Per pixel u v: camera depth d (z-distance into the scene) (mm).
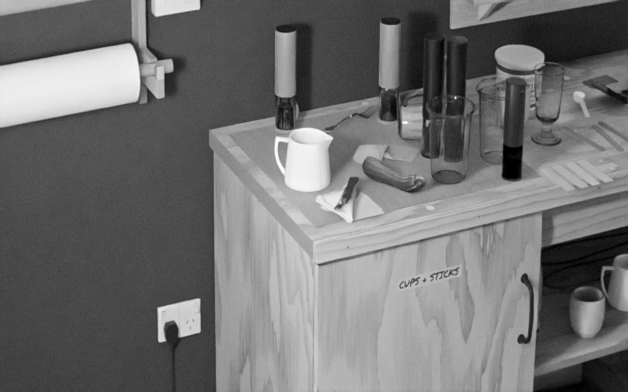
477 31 4474
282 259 3894
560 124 4256
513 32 4527
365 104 4346
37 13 3911
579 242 4680
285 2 4195
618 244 4663
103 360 4254
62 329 4176
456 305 3920
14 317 4108
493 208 3873
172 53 4097
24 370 4161
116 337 4251
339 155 4069
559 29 4592
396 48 4169
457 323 3937
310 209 3820
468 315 3945
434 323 3907
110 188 4126
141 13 3974
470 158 4065
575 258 4605
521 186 3945
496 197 3893
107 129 4077
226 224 4198
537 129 4227
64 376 4216
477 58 4499
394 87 4199
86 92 3812
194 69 4136
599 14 4639
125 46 3878
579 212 4031
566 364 4157
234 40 4162
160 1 4010
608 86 4477
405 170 4002
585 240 4686
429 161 4047
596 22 4642
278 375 4007
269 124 4230
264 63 4217
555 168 4030
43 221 4070
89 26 3979
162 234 4227
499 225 3910
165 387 4358
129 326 4259
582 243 4681
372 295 3806
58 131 4021
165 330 4278
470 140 4155
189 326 4327
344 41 4302
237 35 4161
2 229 4027
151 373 4327
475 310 3950
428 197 3880
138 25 3981
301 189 3896
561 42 4608
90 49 3997
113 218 4153
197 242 4278
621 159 4082
